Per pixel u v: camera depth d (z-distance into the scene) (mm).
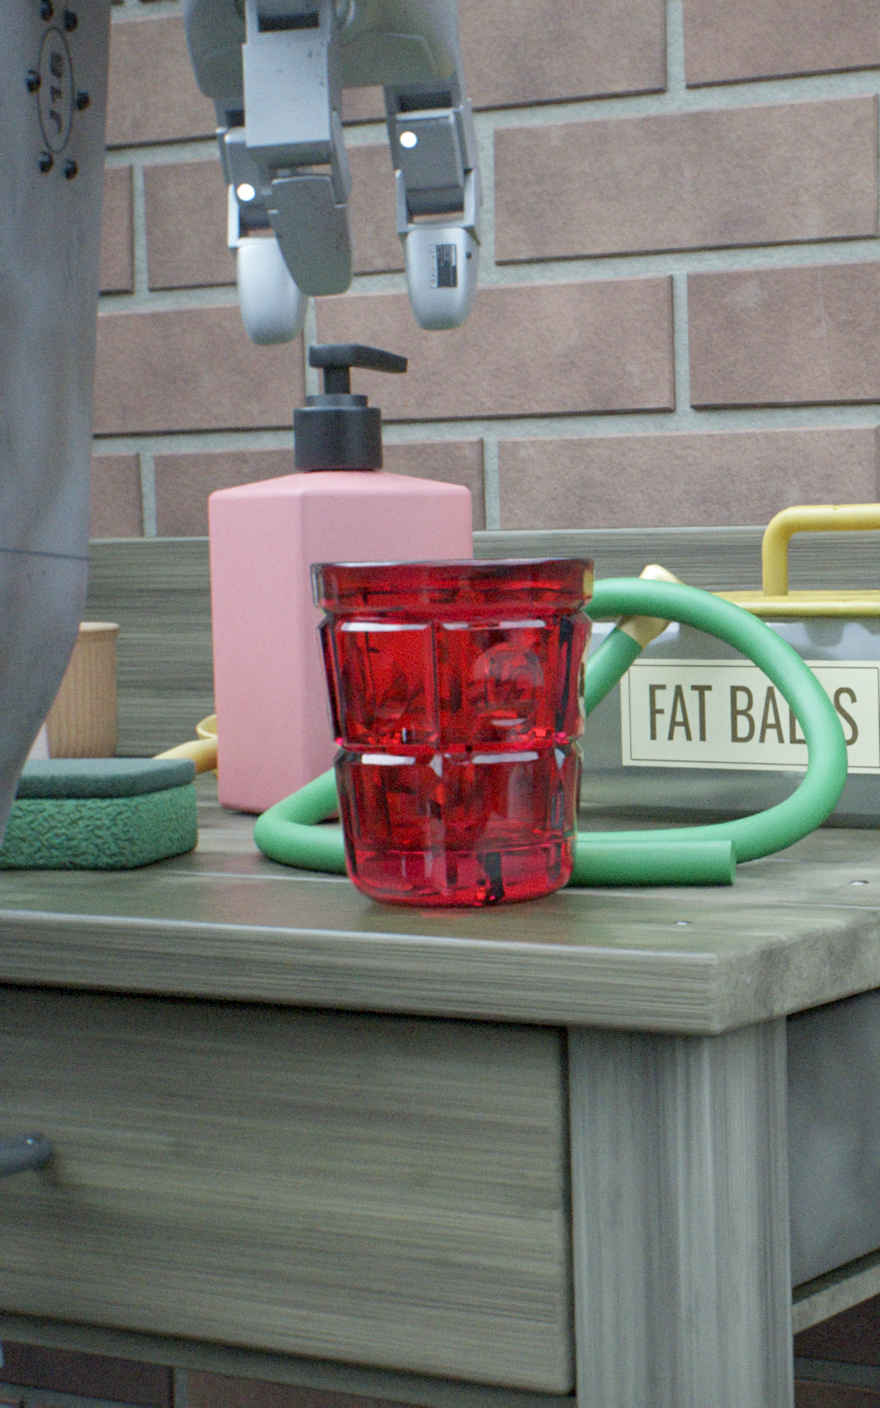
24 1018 897
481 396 1462
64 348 668
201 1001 865
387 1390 851
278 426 1525
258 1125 855
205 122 1535
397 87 982
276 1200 854
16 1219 904
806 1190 928
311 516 1116
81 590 691
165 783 1002
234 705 1162
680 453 1408
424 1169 827
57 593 670
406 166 985
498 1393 832
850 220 1356
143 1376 1614
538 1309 811
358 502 1128
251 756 1153
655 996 764
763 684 1083
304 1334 852
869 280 1353
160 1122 873
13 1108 902
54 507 664
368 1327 840
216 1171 864
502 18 1441
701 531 1311
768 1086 809
